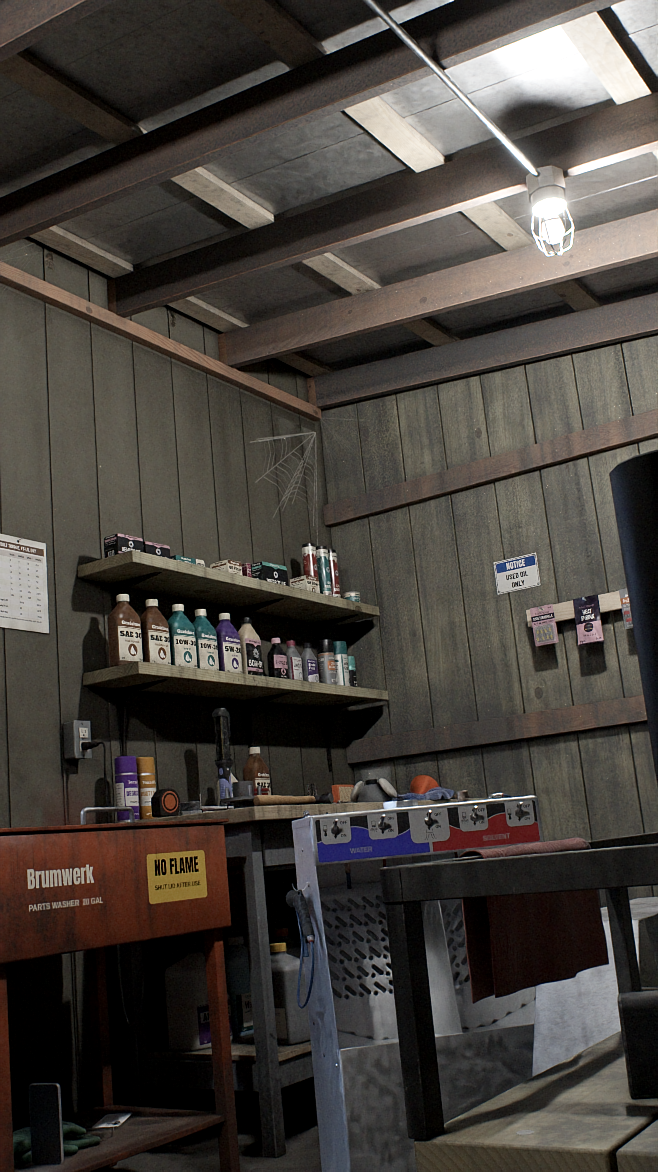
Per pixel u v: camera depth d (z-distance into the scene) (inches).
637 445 162.80
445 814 85.53
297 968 126.47
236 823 123.66
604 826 157.67
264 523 175.55
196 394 167.80
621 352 166.00
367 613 177.65
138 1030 127.59
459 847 85.11
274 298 164.91
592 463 166.16
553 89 114.99
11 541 131.84
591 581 163.76
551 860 40.99
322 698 168.30
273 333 168.99
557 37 106.74
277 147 125.40
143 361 159.07
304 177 131.77
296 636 176.47
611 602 159.30
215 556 163.64
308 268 155.35
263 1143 115.74
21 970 120.66
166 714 148.13
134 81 113.03
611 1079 49.28
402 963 43.87
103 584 143.36
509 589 170.82
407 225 129.92
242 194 135.24
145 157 119.74
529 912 52.60
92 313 149.83
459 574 176.14
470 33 98.39
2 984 90.66
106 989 121.26
